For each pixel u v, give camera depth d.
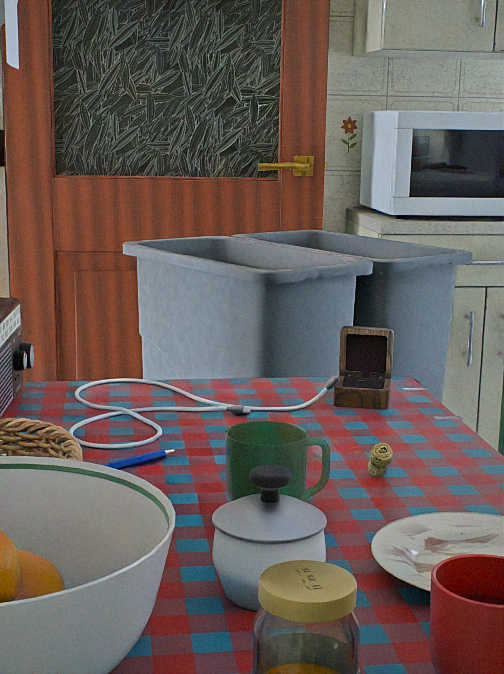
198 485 1.108
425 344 2.100
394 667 0.749
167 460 1.186
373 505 1.060
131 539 0.766
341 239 2.417
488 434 2.635
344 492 1.096
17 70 2.505
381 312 2.022
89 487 0.797
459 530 0.967
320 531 0.822
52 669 0.603
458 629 0.658
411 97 2.795
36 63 2.506
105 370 2.690
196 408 1.381
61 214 2.588
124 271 2.640
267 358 1.867
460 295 2.545
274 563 0.804
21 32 2.488
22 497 0.810
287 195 2.637
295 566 0.649
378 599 0.854
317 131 2.610
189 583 0.876
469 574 0.720
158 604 0.837
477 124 2.468
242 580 0.812
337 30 2.730
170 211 2.615
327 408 1.412
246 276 1.828
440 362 2.147
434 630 0.680
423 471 1.166
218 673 0.736
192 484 1.111
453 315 2.554
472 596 0.723
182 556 0.929
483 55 2.622
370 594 0.862
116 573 0.609
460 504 1.068
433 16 2.451
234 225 2.639
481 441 1.280
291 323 1.870
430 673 0.742
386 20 2.438
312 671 0.668
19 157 2.548
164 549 0.661
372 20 2.537
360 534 0.986
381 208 2.584
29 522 0.810
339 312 1.937
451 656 0.666
